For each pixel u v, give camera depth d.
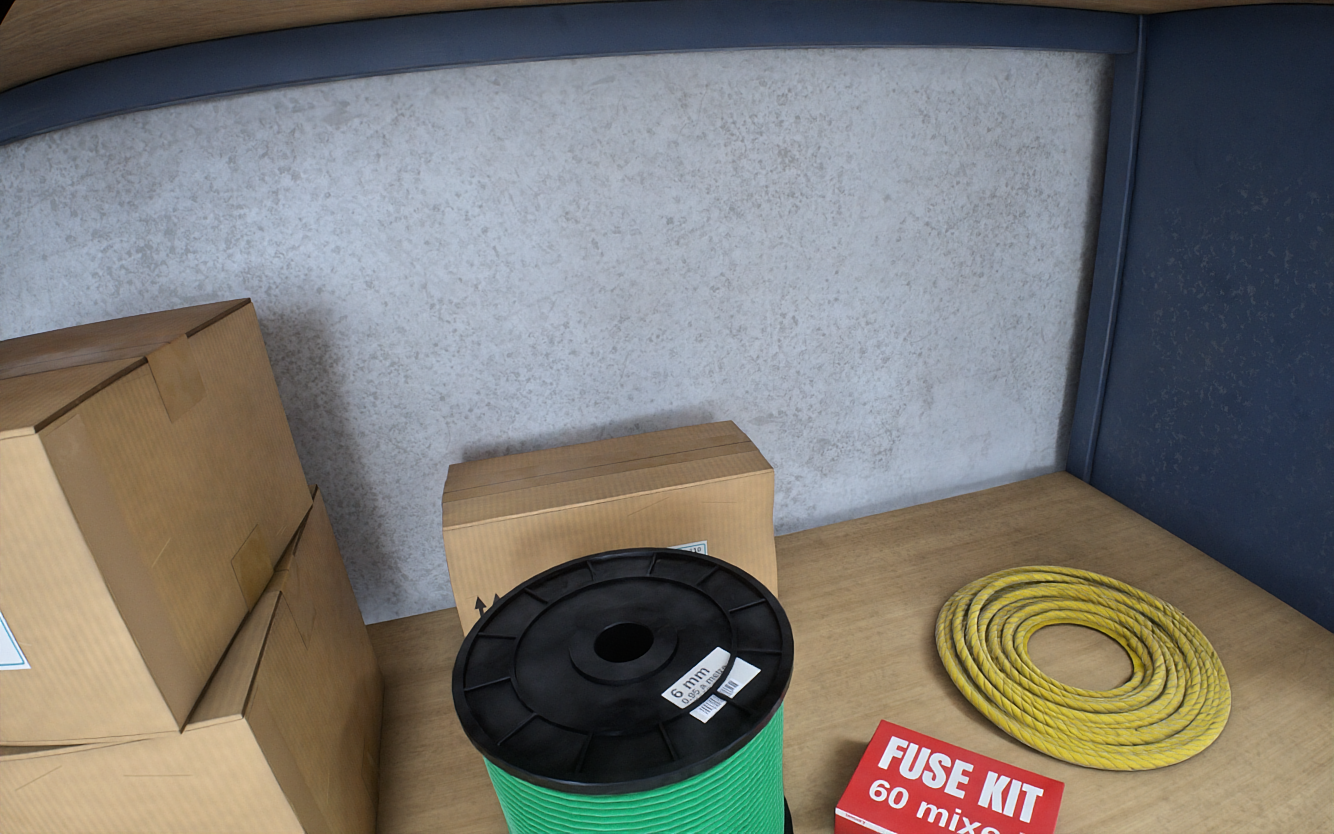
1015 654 0.654
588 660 0.427
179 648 0.338
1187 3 0.644
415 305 0.706
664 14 0.610
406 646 0.750
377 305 0.695
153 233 0.609
